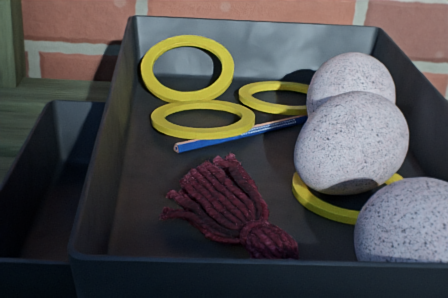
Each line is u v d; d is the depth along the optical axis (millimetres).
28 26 715
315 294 275
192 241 362
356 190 396
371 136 384
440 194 297
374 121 387
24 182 449
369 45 581
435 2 709
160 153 451
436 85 749
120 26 716
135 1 705
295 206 401
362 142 382
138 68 575
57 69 736
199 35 571
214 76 582
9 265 344
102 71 737
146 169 430
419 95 471
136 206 390
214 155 454
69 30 718
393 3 709
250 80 583
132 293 271
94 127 536
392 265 269
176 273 266
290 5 709
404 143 398
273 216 389
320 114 397
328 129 386
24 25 715
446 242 280
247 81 581
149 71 541
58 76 739
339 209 391
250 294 274
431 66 740
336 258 356
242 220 351
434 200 294
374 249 303
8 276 348
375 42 578
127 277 266
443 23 719
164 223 376
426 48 731
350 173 383
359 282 273
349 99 398
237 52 577
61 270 346
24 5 706
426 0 708
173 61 577
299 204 403
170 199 399
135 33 566
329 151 381
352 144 381
